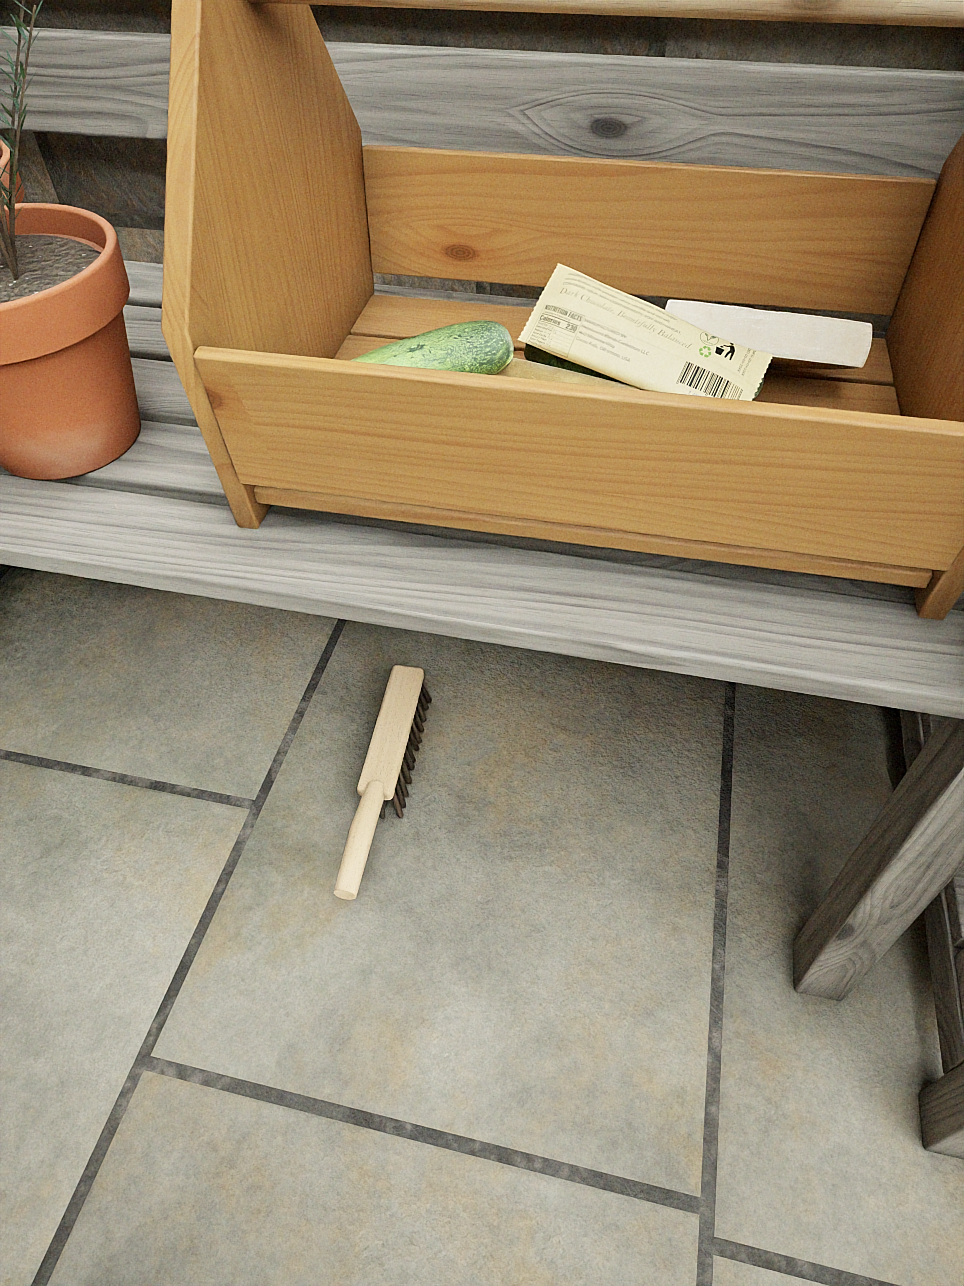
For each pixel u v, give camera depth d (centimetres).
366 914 83.8
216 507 58.4
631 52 70.1
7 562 57.3
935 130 63.7
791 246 63.3
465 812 91.1
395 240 69.1
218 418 48.7
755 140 66.8
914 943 81.0
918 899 61.2
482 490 49.0
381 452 48.2
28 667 105.5
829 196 60.7
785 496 44.8
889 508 44.0
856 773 93.5
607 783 93.3
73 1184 69.1
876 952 68.6
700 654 49.1
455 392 43.6
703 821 89.9
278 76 50.4
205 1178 69.1
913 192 59.4
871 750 95.5
